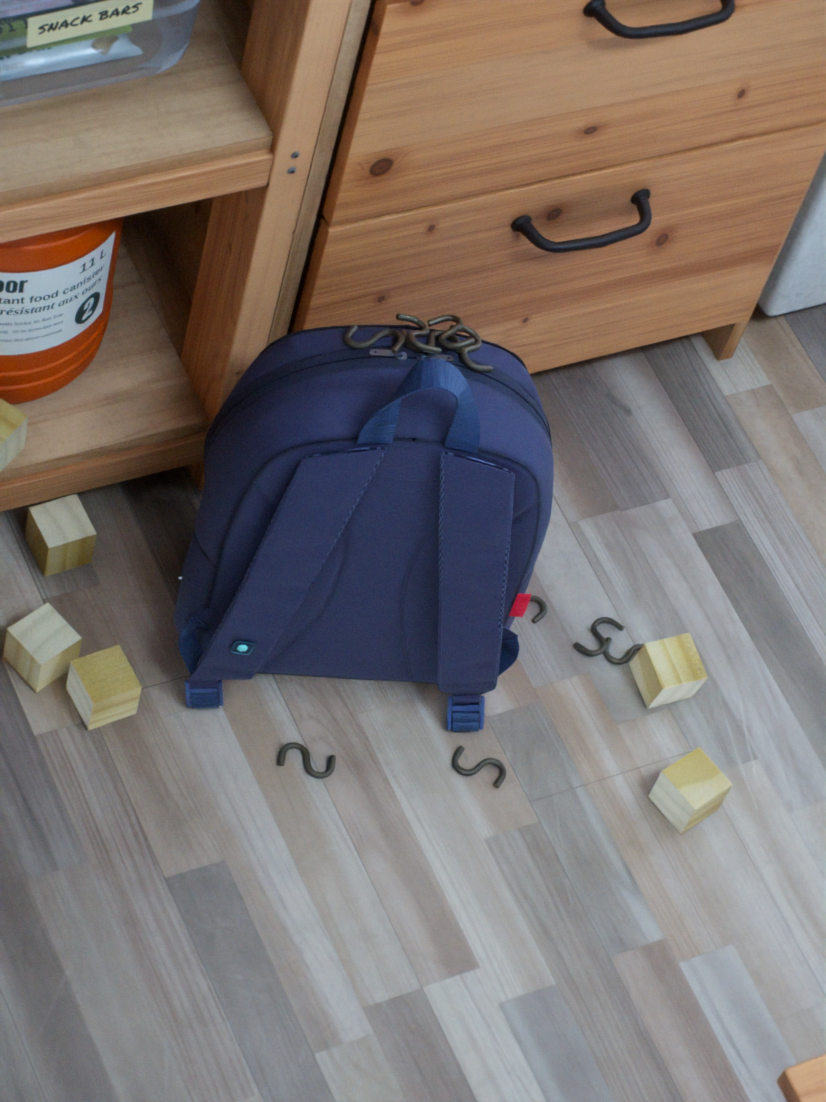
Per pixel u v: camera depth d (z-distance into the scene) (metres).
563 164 2.594
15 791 2.611
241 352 2.662
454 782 2.707
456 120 2.468
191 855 2.609
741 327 3.025
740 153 2.704
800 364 3.088
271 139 2.427
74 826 2.602
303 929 2.588
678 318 2.915
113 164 2.371
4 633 2.704
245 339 2.647
